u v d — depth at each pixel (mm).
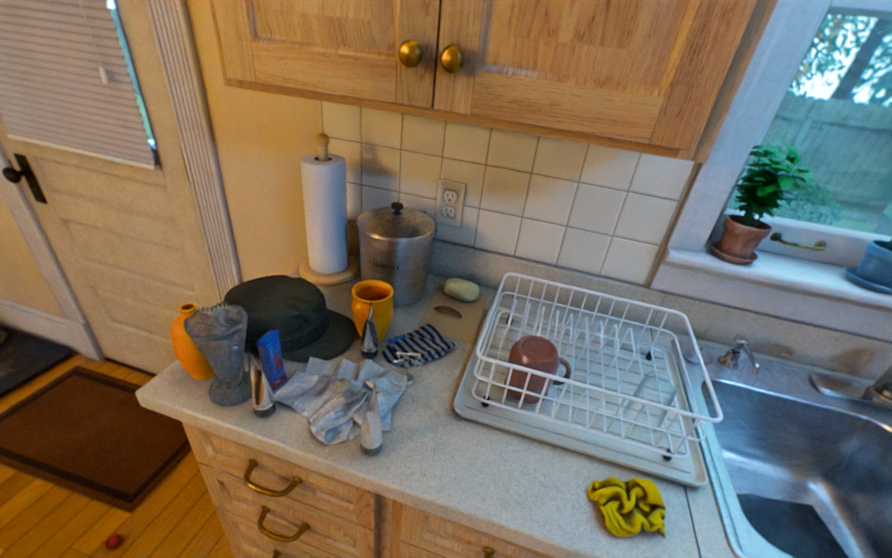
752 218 853
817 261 933
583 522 584
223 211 1252
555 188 938
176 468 1538
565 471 653
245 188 1206
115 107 1170
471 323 962
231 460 794
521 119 580
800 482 906
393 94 615
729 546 574
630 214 917
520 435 705
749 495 857
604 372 855
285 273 1329
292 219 1212
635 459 678
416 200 1056
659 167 853
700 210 861
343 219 1001
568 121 563
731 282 914
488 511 585
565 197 941
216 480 851
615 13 490
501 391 782
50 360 1917
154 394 699
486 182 979
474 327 950
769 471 920
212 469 828
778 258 926
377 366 805
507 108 578
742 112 757
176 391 709
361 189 1087
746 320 944
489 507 590
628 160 864
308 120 1040
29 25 1124
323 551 868
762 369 919
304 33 614
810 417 855
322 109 1008
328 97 666
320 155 928
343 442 658
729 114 761
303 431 668
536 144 903
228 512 916
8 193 1518
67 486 1439
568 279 1026
